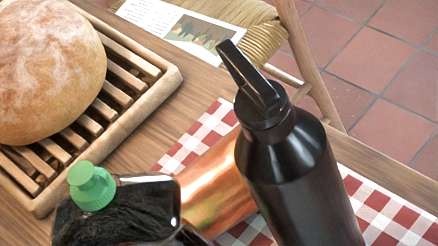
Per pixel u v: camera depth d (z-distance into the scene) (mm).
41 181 928
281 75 1658
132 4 1558
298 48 1451
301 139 577
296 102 1516
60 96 900
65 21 931
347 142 834
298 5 2072
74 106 914
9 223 915
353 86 1851
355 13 1990
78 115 924
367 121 1778
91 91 927
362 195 788
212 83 947
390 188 784
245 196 763
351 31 1957
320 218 627
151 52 978
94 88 930
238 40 1404
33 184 901
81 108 922
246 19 1437
